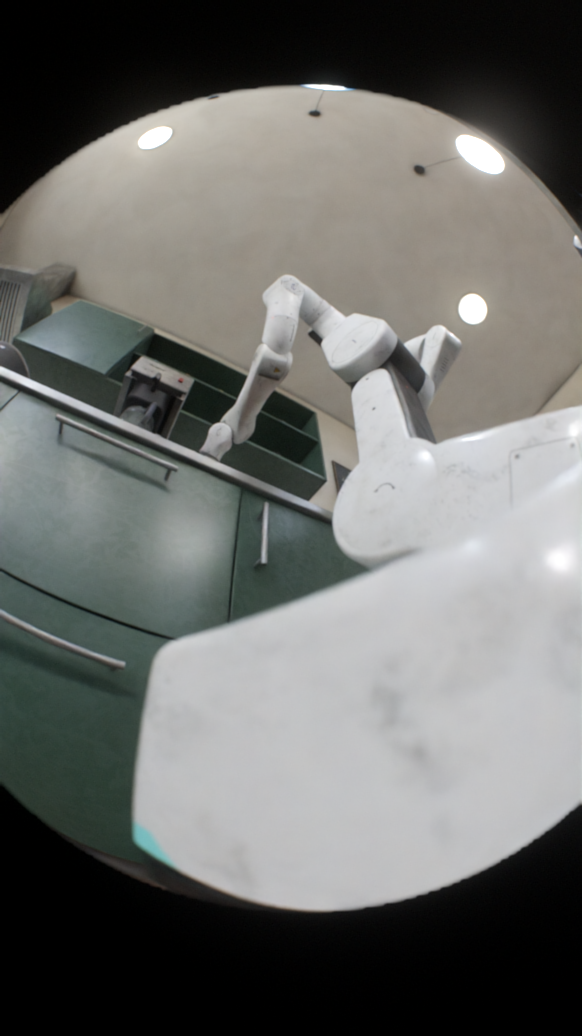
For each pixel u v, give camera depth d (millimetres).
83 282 1843
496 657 66
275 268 2028
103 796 213
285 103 821
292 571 674
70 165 760
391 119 921
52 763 202
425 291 2144
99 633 374
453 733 58
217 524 639
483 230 1661
